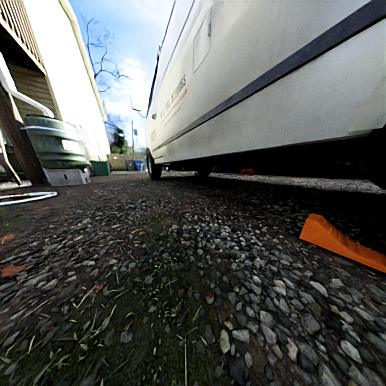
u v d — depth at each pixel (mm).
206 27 575
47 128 1541
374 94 245
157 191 1335
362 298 241
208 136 725
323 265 316
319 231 383
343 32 255
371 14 226
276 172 3888
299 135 371
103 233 480
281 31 341
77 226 544
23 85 2345
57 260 343
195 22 642
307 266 320
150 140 2087
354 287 263
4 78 1389
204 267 319
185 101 855
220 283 272
